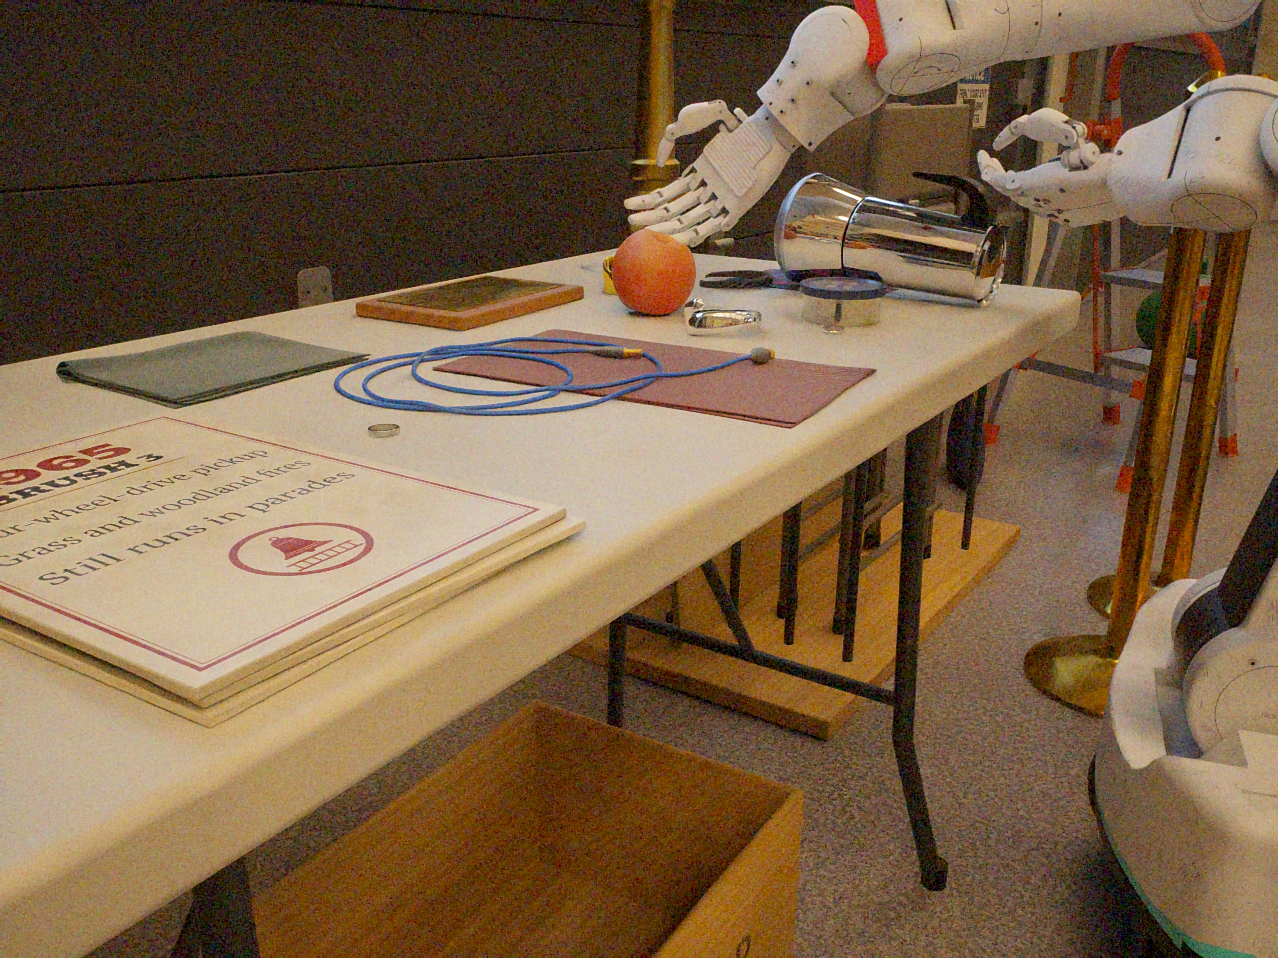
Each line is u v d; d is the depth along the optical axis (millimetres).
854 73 1060
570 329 1044
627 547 566
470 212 1777
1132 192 912
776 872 1202
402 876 1230
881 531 2501
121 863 351
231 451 645
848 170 1947
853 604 1898
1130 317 5030
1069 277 4850
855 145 1951
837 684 1382
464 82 1713
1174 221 903
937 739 1773
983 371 1007
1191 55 6345
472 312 1043
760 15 2394
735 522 657
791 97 1082
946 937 1362
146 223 1328
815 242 1210
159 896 366
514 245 1879
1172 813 1037
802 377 873
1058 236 3078
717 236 2412
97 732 395
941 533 2493
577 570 535
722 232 2426
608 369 892
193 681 399
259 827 396
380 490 586
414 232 1686
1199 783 1012
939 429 2271
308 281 1536
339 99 1525
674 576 609
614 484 643
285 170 1476
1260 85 846
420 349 961
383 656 449
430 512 557
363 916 1185
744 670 1904
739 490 655
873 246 1180
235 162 1411
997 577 2359
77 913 342
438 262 1739
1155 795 1068
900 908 1409
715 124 2327
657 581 595
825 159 1865
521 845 1425
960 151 2068
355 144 1562
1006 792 1642
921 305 1173
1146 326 4152
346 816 1575
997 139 1017
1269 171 844
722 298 1201
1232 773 1020
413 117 1641
